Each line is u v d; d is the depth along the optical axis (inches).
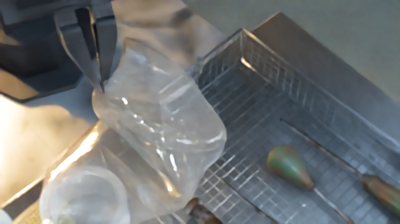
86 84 39.76
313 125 33.40
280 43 36.57
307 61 35.83
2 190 35.86
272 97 34.54
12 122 38.33
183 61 40.59
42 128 38.06
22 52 37.91
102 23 24.58
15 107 38.92
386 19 84.98
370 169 32.04
